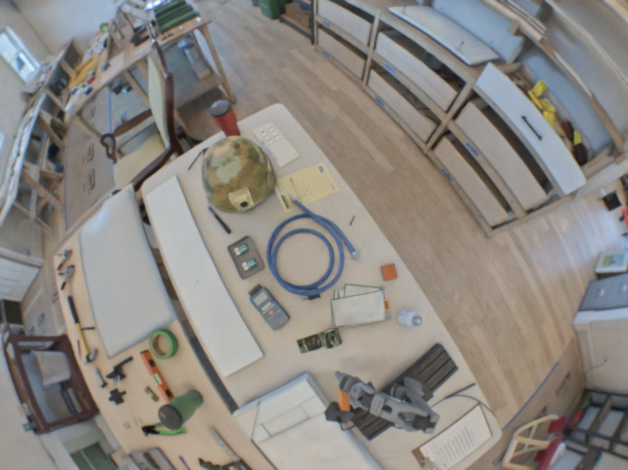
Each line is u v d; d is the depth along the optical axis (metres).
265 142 0.882
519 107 0.798
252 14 2.440
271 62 2.062
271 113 0.928
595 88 0.490
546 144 0.763
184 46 1.549
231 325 0.691
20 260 1.160
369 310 0.704
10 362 0.490
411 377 0.618
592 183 0.843
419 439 0.594
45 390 0.775
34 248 1.385
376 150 1.749
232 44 2.200
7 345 0.523
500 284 1.465
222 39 2.251
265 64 2.054
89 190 1.706
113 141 1.161
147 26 1.011
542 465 0.576
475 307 1.428
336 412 0.469
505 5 0.579
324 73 1.998
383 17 1.156
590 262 1.478
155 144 1.278
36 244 1.436
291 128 0.904
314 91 1.925
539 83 0.818
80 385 1.028
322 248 0.774
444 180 1.684
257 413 0.561
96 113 2.021
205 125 1.840
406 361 0.675
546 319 1.369
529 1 0.495
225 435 0.589
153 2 1.421
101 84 0.963
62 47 1.772
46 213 1.660
